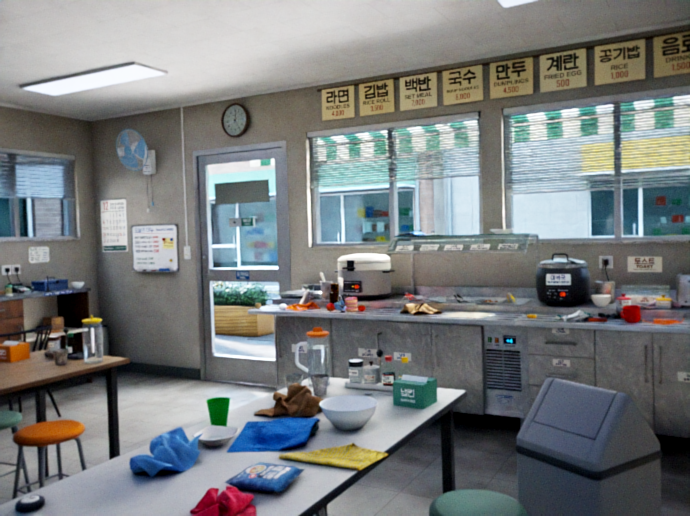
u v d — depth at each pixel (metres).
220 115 6.064
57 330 6.240
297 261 5.721
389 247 4.765
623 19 4.124
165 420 4.957
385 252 5.296
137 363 6.738
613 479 2.102
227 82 5.468
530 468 2.288
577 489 2.122
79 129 6.790
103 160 6.855
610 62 4.389
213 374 6.270
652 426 3.885
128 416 5.103
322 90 5.492
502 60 4.748
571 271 4.147
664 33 4.244
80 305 6.348
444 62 4.952
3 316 5.522
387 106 5.205
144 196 6.591
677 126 4.253
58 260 6.551
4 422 3.394
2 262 6.028
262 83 5.539
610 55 4.388
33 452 4.315
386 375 2.643
